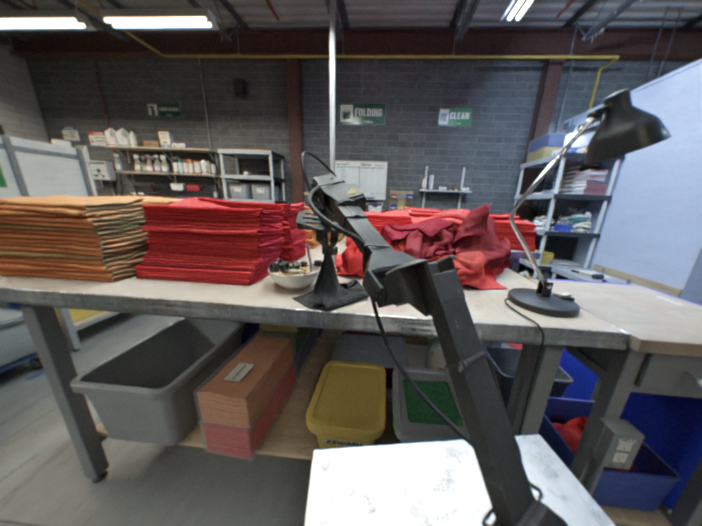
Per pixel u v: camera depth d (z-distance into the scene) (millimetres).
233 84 3644
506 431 236
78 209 698
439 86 3530
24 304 777
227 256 793
